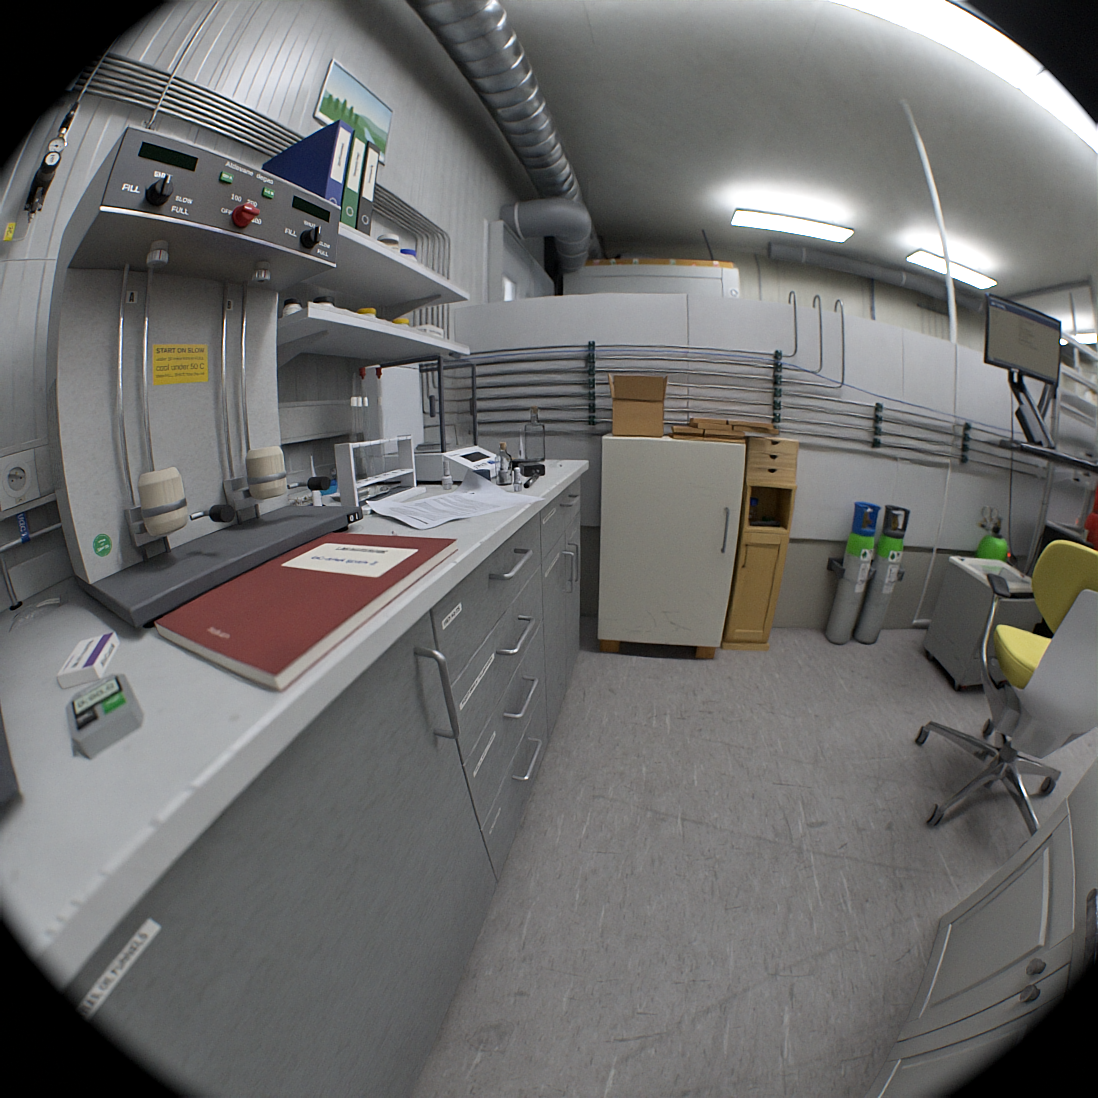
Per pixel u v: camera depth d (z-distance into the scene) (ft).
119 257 0.611
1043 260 3.998
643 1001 1.461
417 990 1.021
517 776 2.586
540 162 5.853
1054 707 1.366
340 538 1.610
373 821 1.035
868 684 4.577
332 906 0.745
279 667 0.704
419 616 1.221
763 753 3.761
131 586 0.873
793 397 5.172
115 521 0.972
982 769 2.519
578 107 5.145
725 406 5.462
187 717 0.547
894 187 5.255
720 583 5.167
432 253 4.783
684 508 4.961
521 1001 1.488
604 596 5.576
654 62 3.530
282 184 1.016
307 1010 0.452
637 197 9.292
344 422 3.576
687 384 5.392
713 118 5.012
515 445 6.322
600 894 2.398
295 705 0.689
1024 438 4.046
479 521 2.017
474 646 1.911
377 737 1.117
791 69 2.835
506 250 6.820
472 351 5.952
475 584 1.899
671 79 3.965
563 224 6.820
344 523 1.809
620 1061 1.007
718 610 5.292
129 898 0.186
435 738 1.506
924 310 10.732
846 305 11.805
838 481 5.387
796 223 8.193
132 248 0.618
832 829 2.612
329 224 1.394
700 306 5.048
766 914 1.985
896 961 1.134
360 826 0.966
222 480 1.561
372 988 0.759
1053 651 1.502
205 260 0.992
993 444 4.267
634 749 4.041
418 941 1.145
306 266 1.436
